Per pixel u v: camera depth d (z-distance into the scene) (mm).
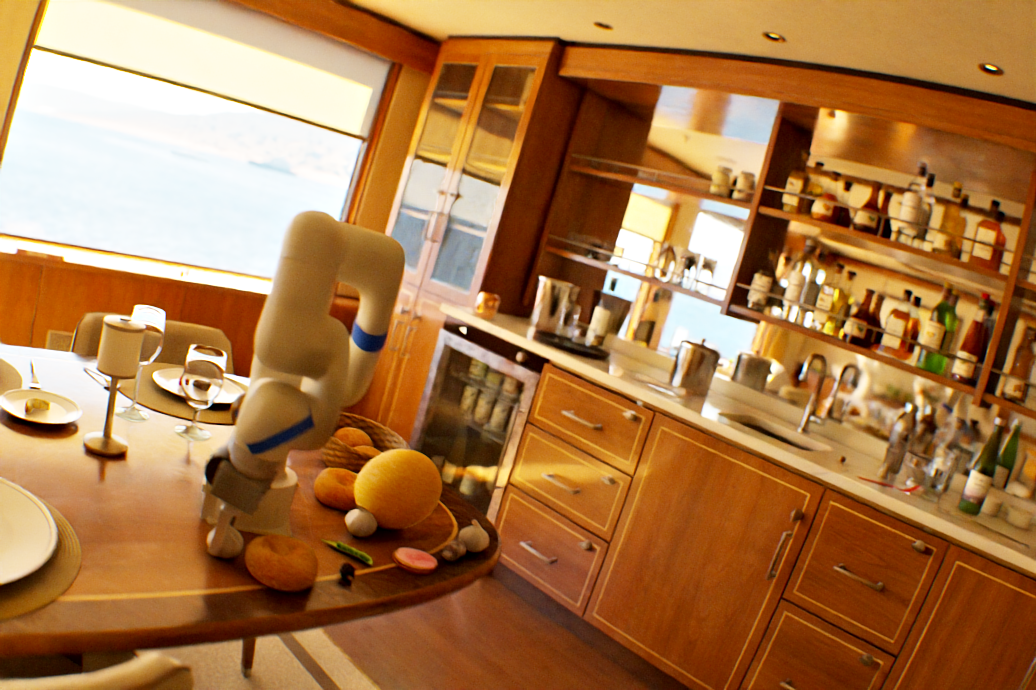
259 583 943
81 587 769
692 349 2653
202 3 3042
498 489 2834
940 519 1726
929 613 1720
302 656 1983
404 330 3598
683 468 2310
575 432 2615
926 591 1737
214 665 1791
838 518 1946
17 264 2598
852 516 1918
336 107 3709
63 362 1484
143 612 777
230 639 835
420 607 2489
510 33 3311
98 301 2899
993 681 1557
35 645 647
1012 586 1573
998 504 1955
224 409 1560
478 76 3435
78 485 1004
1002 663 1550
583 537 2542
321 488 1260
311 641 2074
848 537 1917
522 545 2667
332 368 937
